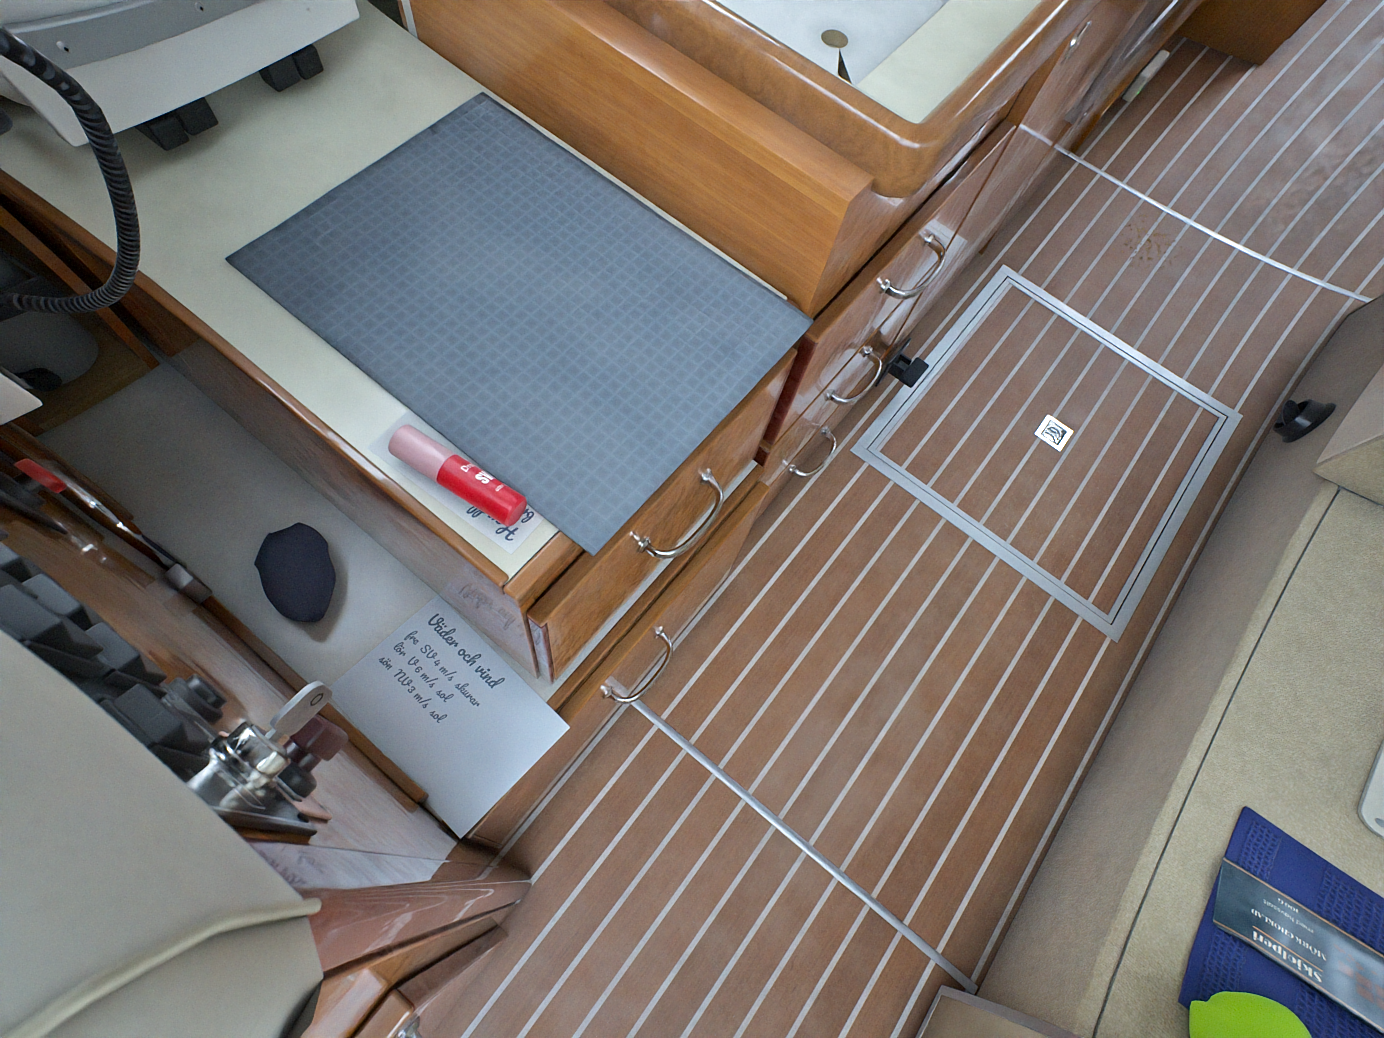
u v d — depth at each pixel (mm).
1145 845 986
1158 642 1335
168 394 927
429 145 756
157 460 891
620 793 1151
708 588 1156
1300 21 1965
